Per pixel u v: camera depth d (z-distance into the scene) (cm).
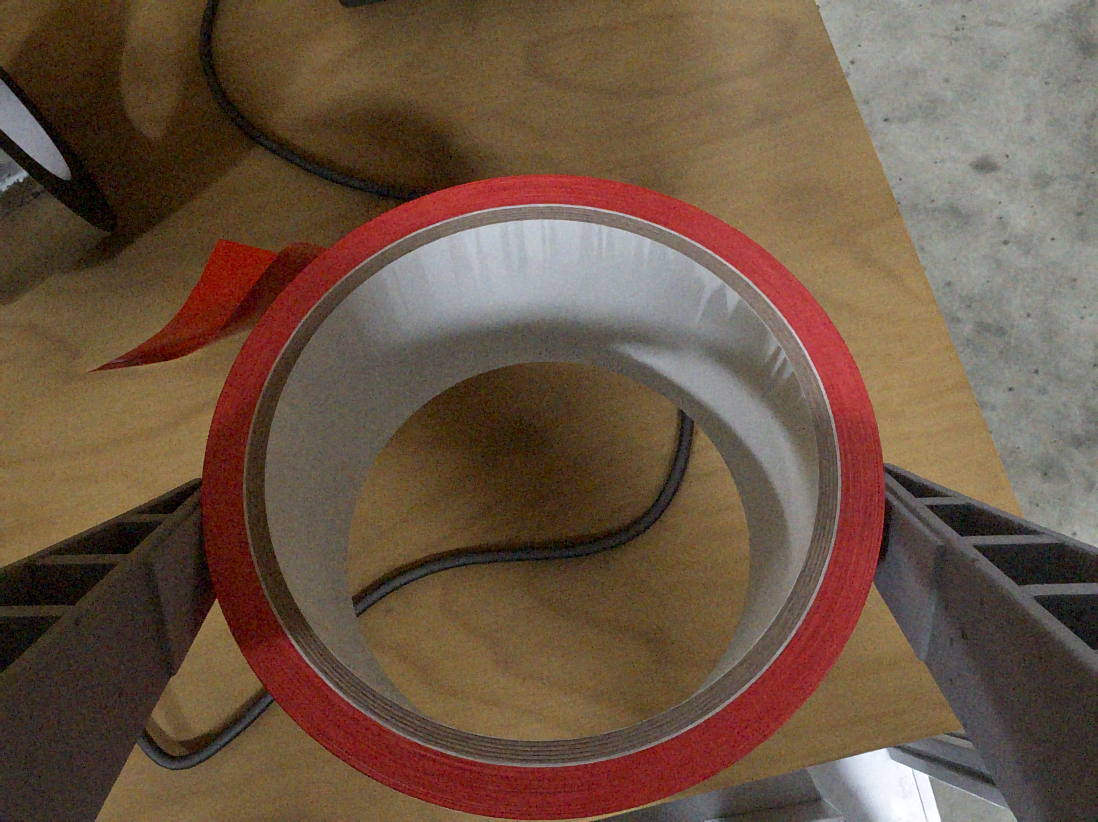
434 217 13.7
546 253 14.4
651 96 36.1
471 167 36.2
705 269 13.2
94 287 36.9
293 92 38.2
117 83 39.4
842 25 137.3
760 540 15.5
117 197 37.8
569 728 30.3
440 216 13.7
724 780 29.3
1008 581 9.3
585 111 36.3
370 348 14.7
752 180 34.6
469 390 33.8
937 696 29.2
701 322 14.4
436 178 36.3
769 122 35.2
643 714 30.1
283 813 30.7
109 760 9.5
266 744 31.3
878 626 30.0
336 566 15.6
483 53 37.5
